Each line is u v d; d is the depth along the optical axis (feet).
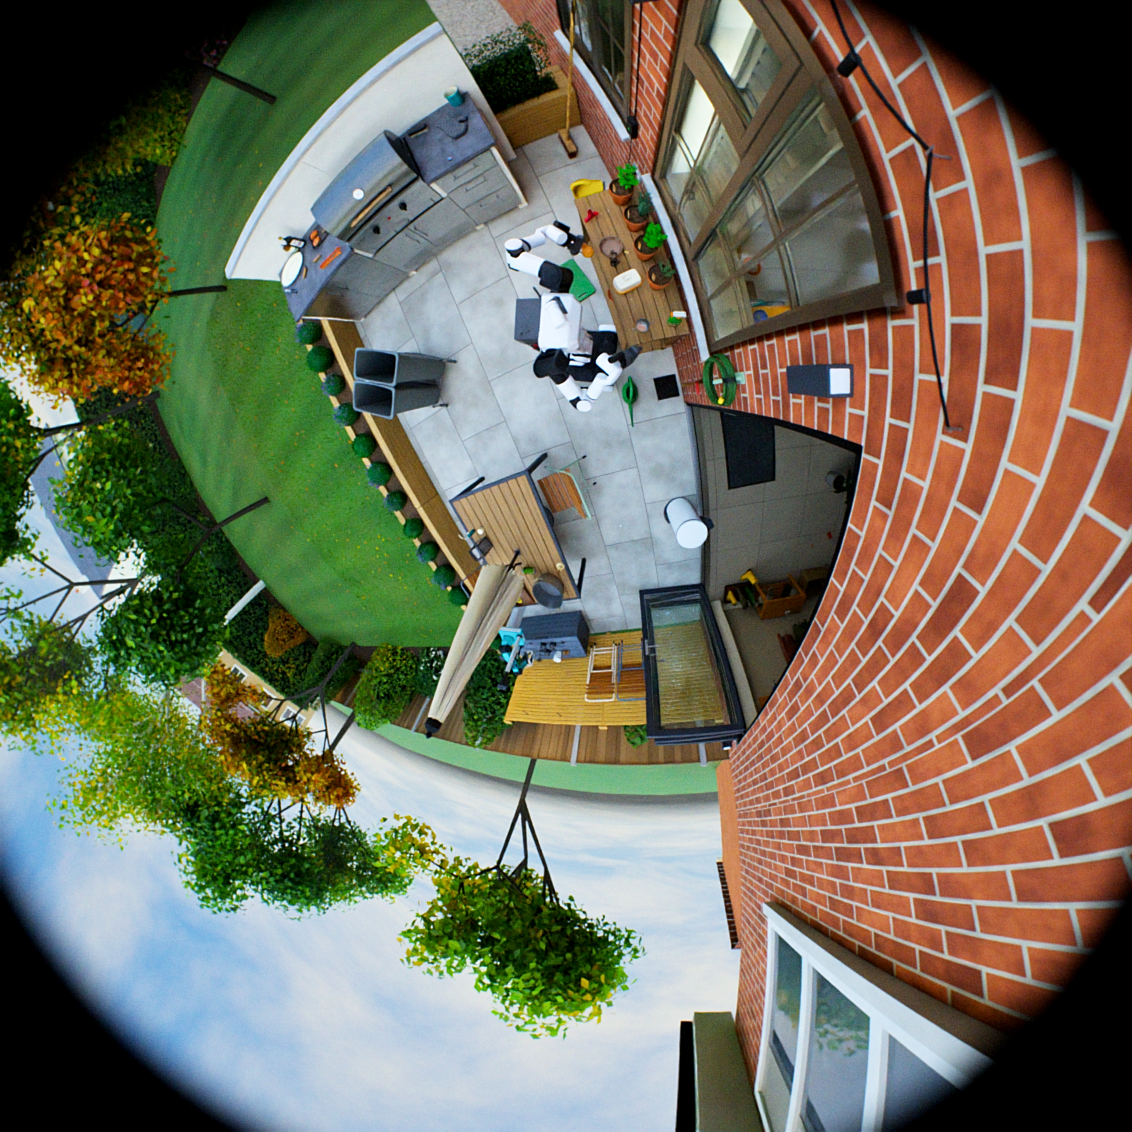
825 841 1.454
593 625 13.793
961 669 0.520
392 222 2.180
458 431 8.199
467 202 2.470
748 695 7.448
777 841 2.649
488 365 6.637
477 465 8.997
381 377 5.196
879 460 1.150
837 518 7.449
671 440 7.409
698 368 4.495
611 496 9.056
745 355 2.577
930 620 0.835
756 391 2.727
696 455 7.527
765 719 4.230
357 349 4.165
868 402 1.050
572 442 8.022
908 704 0.952
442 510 10.145
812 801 2.038
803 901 1.235
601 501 9.247
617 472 8.447
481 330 5.895
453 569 10.995
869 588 1.533
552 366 3.149
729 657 8.898
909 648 1.030
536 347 3.146
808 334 1.321
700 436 7.107
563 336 2.882
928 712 0.732
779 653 8.280
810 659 2.667
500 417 7.749
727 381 2.942
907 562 1.054
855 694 1.677
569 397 3.820
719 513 8.653
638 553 10.427
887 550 1.263
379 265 3.358
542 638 12.319
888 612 1.291
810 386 1.418
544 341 2.955
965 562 0.534
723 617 10.446
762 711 4.425
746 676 8.251
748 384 2.856
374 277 3.702
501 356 6.426
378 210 1.704
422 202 1.984
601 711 10.392
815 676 2.519
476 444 8.464
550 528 7.551
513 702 12.179
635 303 3.547
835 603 2.099
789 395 2.060
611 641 13.333
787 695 3.327
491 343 6.165
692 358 4.577
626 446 7.820
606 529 9.965
